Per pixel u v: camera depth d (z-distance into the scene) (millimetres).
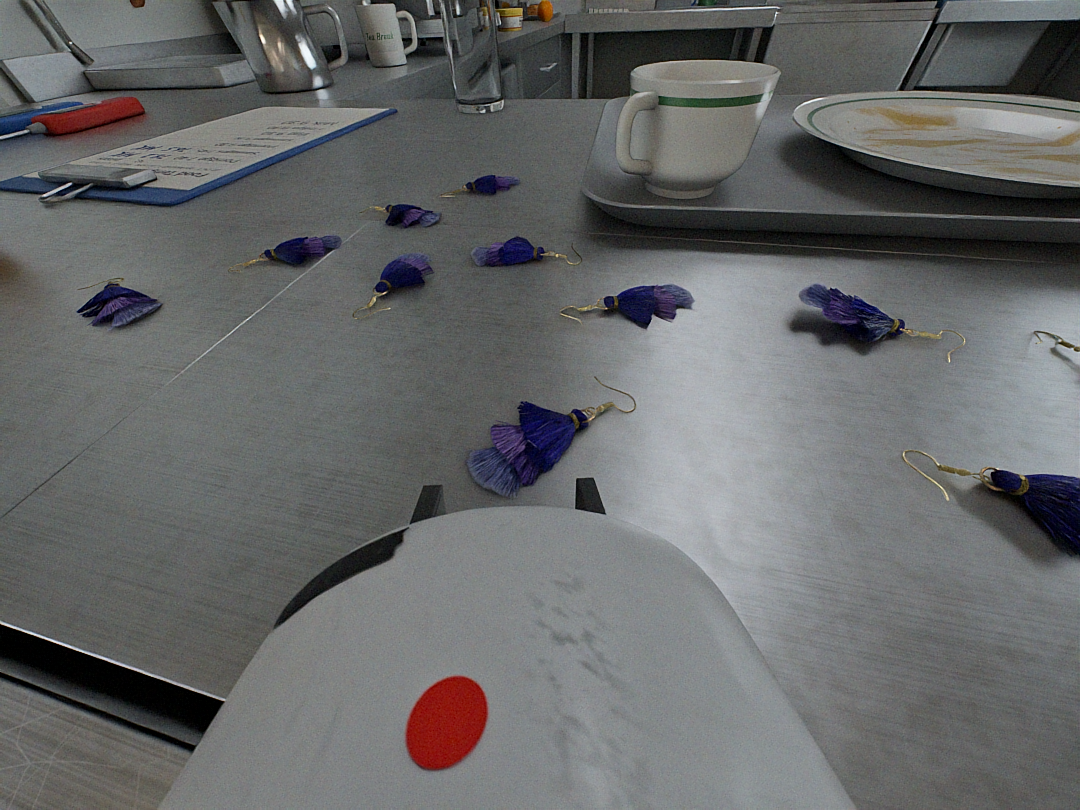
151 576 99
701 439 123
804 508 106
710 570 95
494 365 151
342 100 567
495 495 112
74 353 166
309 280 202
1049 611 86
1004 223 183
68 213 286
